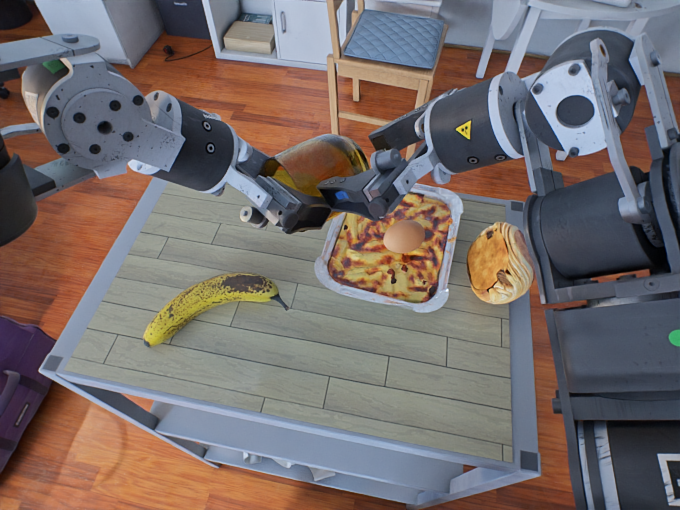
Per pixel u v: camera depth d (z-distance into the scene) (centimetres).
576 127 23.7
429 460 75.7
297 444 77.0
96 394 59.0
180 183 29.9
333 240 56.8
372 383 50.2
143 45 239.2
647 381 19.4
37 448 126.0
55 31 220.8
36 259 163.7
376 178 28.8
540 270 24.0
